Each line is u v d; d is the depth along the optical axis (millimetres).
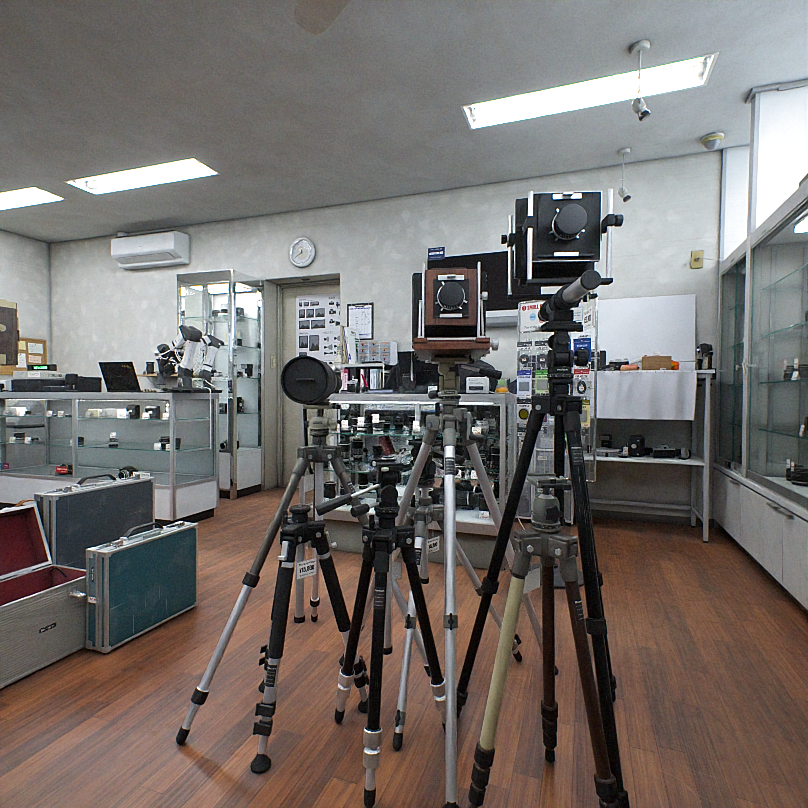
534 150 3447
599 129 3180
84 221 4939
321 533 1418
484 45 2422
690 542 3157
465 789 1185
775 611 2171
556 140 3313
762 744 1353
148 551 1938
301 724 1411
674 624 2034
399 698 1356
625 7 2196
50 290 5684
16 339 2041
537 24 2289
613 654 1796
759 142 2789
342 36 2366
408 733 1375
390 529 1277
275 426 4918
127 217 4810
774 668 1723
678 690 1586
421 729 1391
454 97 2838
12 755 1305
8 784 1211
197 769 1248
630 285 3658
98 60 2561
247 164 3674
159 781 1212
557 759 1284
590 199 1266
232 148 3439
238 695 1545
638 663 1739
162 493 3389
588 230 1268
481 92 2791
